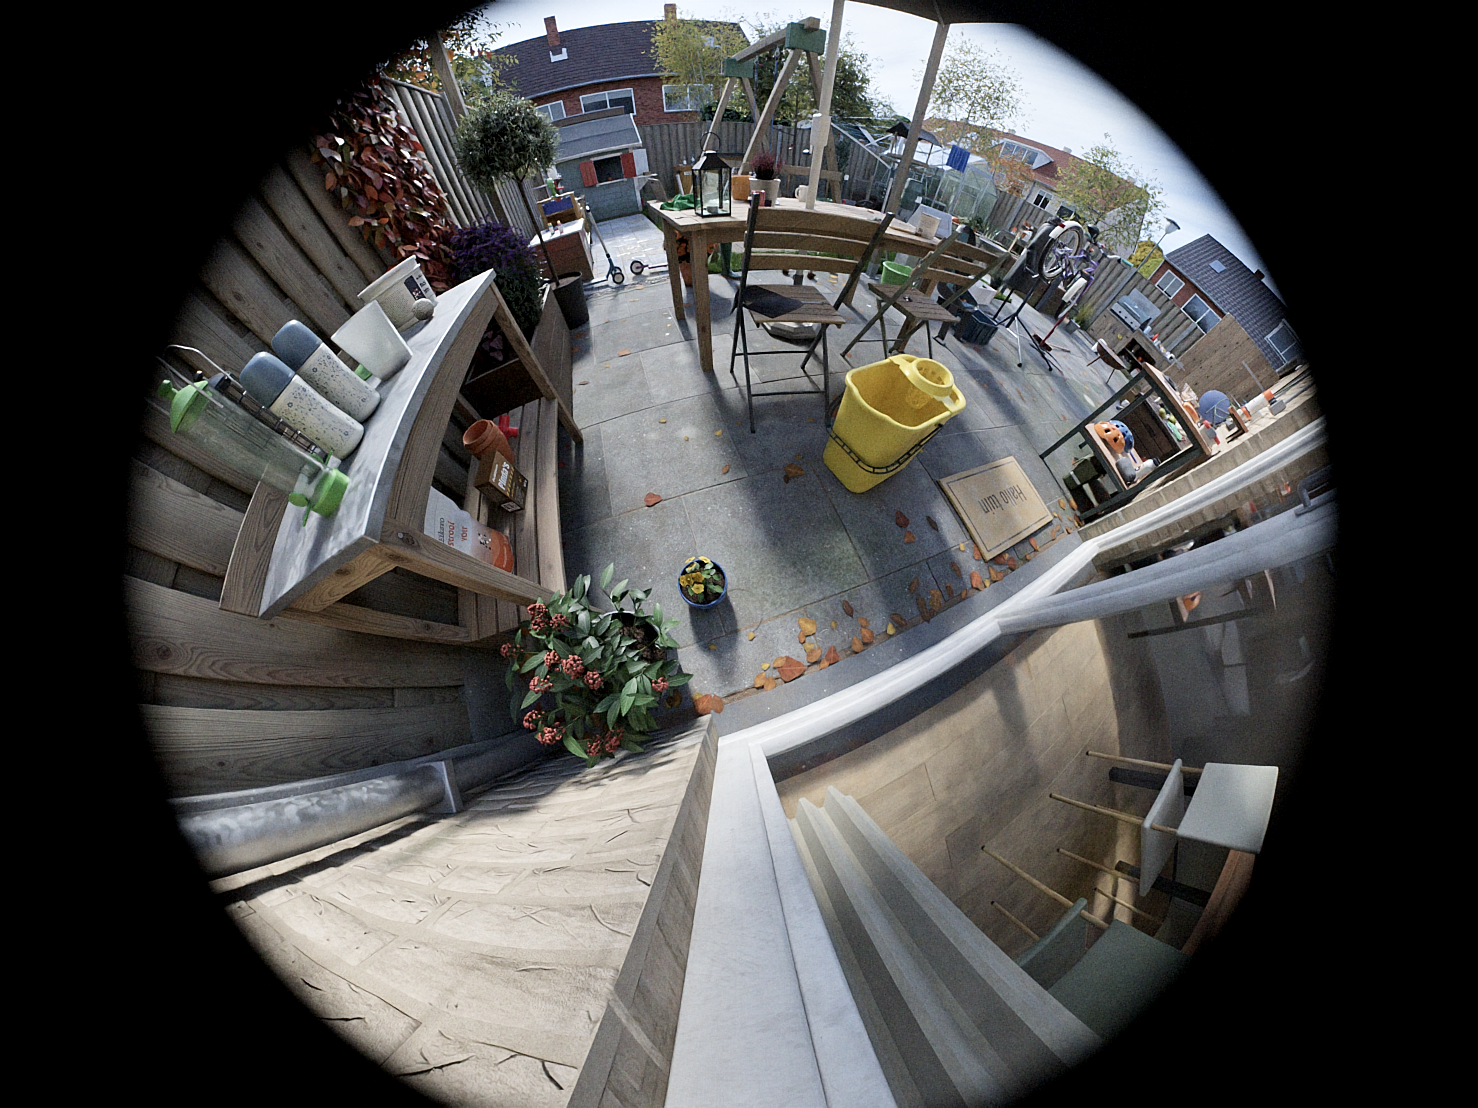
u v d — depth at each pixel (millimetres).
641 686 448
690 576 779
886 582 1007
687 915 169
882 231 524
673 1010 75
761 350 1470
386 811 199
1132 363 2327
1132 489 773
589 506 1103
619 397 1324
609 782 429
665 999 79
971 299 1400
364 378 313
